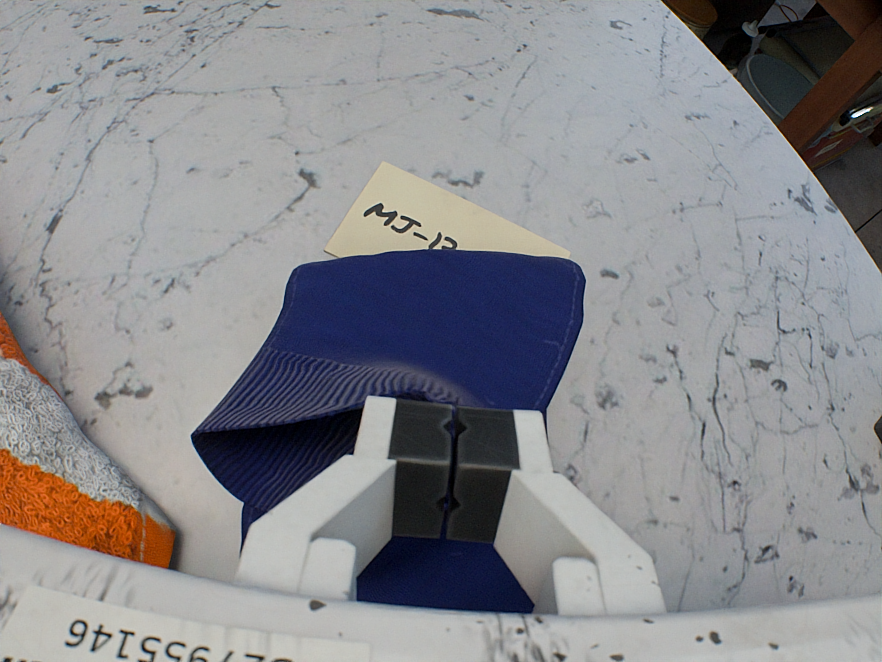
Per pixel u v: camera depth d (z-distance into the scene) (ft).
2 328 0.392
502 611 0.419
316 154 0.604
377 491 0.264
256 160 0.587
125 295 0.502
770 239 0.695
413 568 0.431
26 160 0.533
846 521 0.555
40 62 0.589
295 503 0.235
